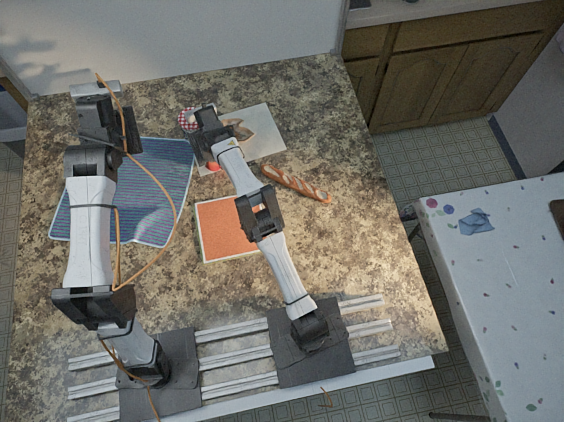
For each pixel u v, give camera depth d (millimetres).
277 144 1345
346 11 1348
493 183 2260
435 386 1819
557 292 1251
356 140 1352
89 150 673
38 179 1288
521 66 2019
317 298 1127
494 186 1409
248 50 1434
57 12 1174
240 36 1374
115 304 649
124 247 1190
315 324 920
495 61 1925
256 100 1424
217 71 1481
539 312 1225
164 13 1243
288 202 1254
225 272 1158
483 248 1312
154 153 1327
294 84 1455
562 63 1850
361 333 1057
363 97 1958
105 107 713
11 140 1902
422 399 1796
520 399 1124
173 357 1026
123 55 1348
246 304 1120
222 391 998
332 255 1180
